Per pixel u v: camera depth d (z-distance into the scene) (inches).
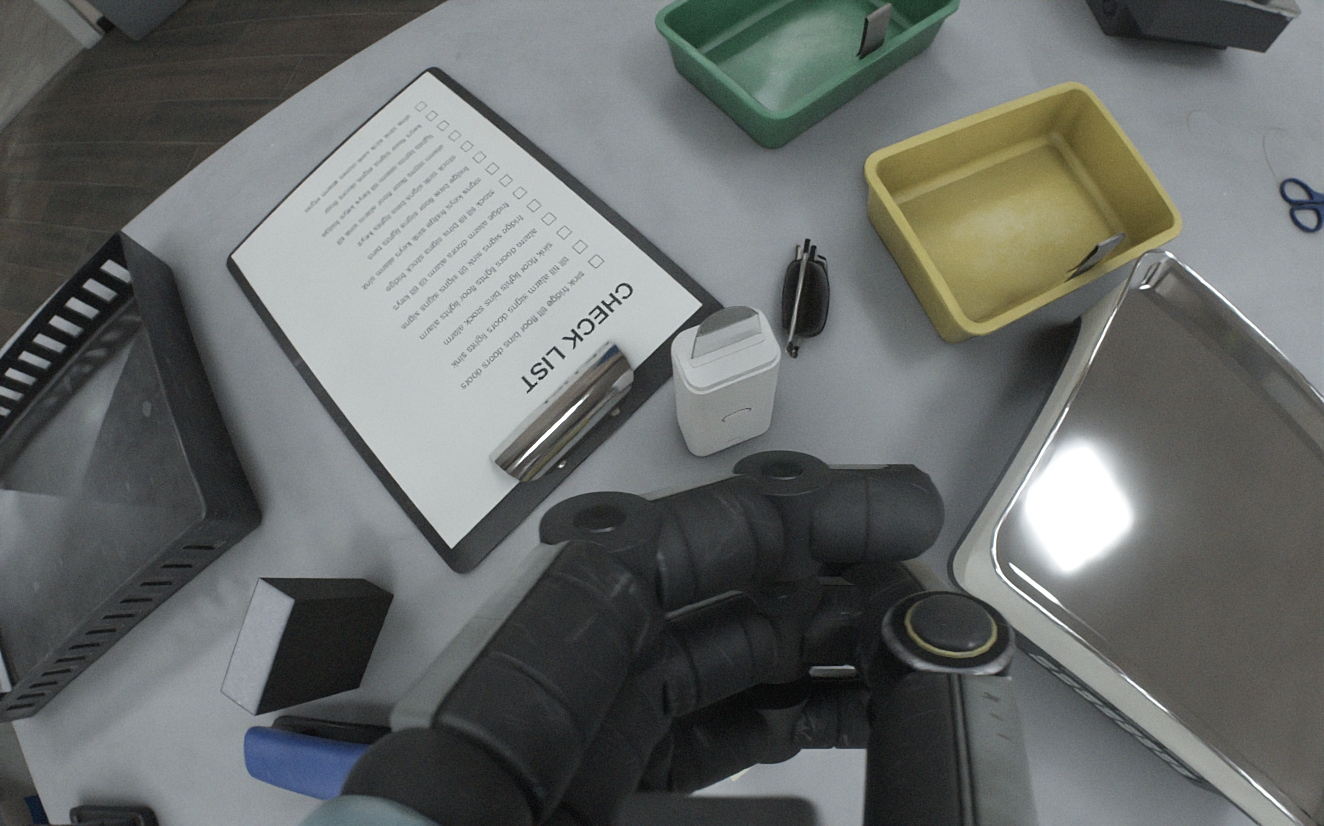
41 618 16.25
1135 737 12.29
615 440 15.54
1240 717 9.38
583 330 16.02
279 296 17.34
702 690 5.34
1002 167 15.79
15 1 81.87
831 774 13.37
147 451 16.90
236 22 64.28
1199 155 15.40
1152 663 9.97
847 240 15.96
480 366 16.12
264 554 15.93
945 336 14.70
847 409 15.08
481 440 15.72
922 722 4.14
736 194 16.56
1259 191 14.93
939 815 3.39
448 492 15.54
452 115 17.96
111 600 13.60
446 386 16.12
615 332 15.92
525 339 16.14
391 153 17.93
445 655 3.59
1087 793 12.42
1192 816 11.75
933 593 5.40
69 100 67.28
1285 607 9.68
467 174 17.42
